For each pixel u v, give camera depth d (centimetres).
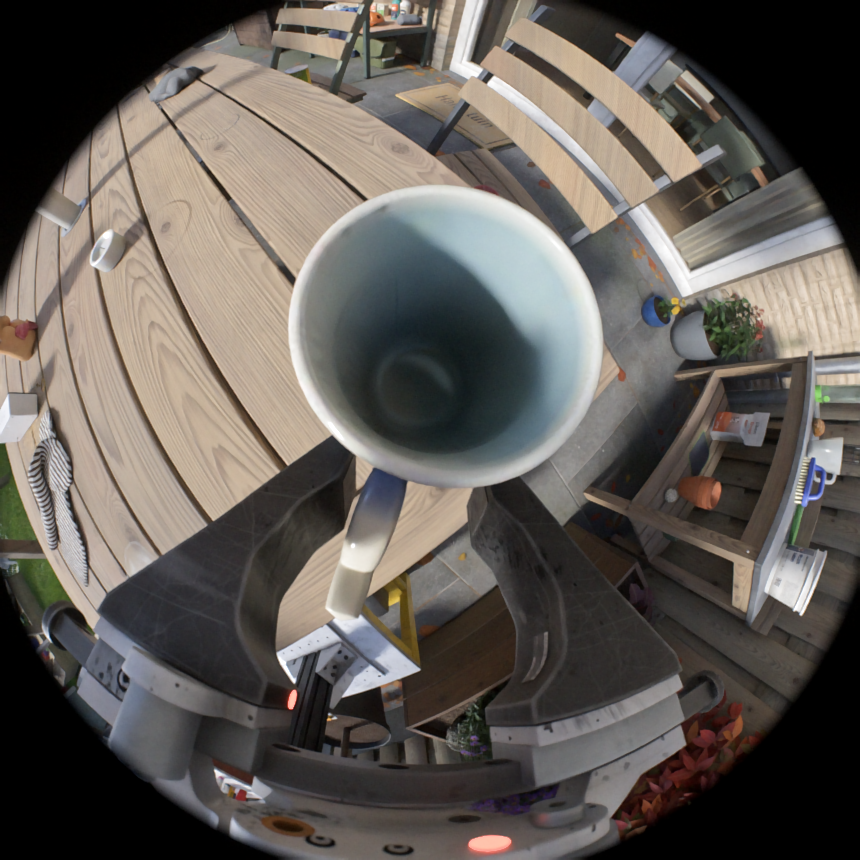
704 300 94.3
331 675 40.9
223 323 17.3
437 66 78.4
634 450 109.4
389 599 81.1
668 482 81.1
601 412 105.1
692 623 52.5
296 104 15.5
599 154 23.6
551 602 5.1
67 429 13.8
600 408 104.9
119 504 16.0
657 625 63.4
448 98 83.5
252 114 14.7
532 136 28.1
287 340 18.3
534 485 101.9
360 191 18.5
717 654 37.1
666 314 93.8
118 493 16.0
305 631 19.6
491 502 7.6
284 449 18.7
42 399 12.1
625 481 109.5
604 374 22.2
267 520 5.3
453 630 92.7
